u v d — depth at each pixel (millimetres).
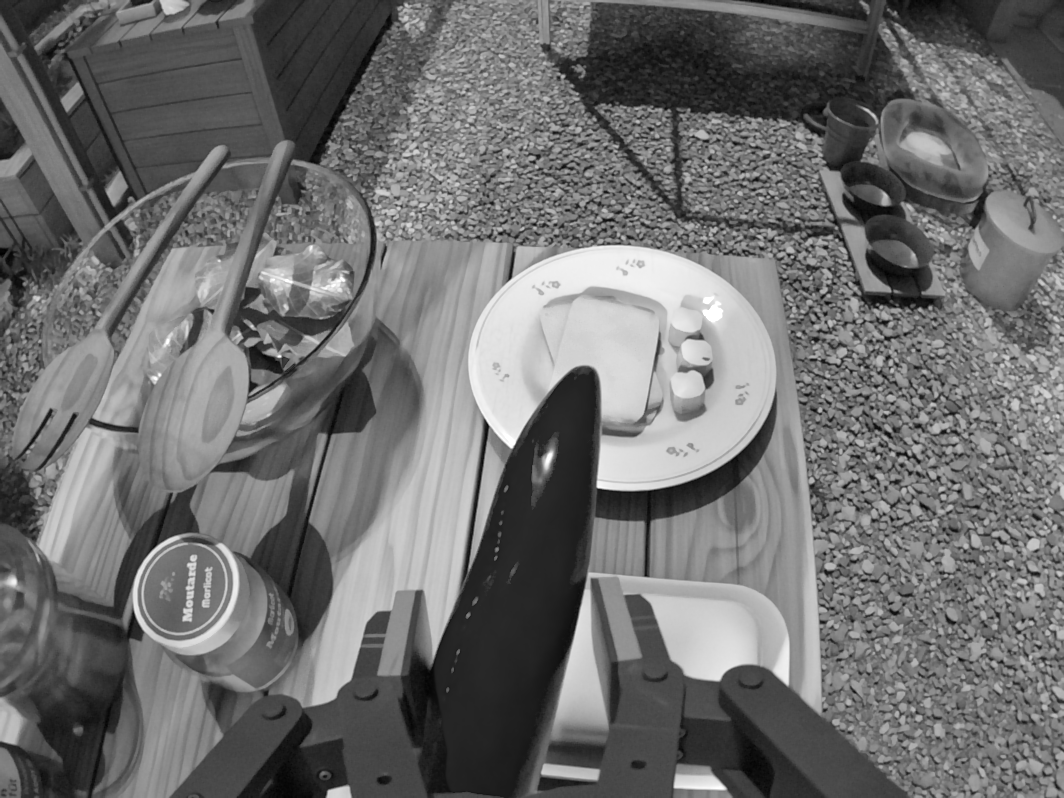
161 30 1342
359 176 1820
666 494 414
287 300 455
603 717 296
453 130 1921
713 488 415
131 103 1527
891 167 1692
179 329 448
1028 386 1347
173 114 1560
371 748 113
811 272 1560
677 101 1967
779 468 419
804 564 383
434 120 1946
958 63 2159
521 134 1882
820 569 1155
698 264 489
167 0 1363
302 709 130
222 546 320
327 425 455
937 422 1305
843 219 1602
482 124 1934
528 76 2065
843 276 1534
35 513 1300
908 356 1410
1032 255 1296
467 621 165
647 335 460
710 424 421
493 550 170
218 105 1538
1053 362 1379
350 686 137
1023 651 1030
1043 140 1890
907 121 1770
